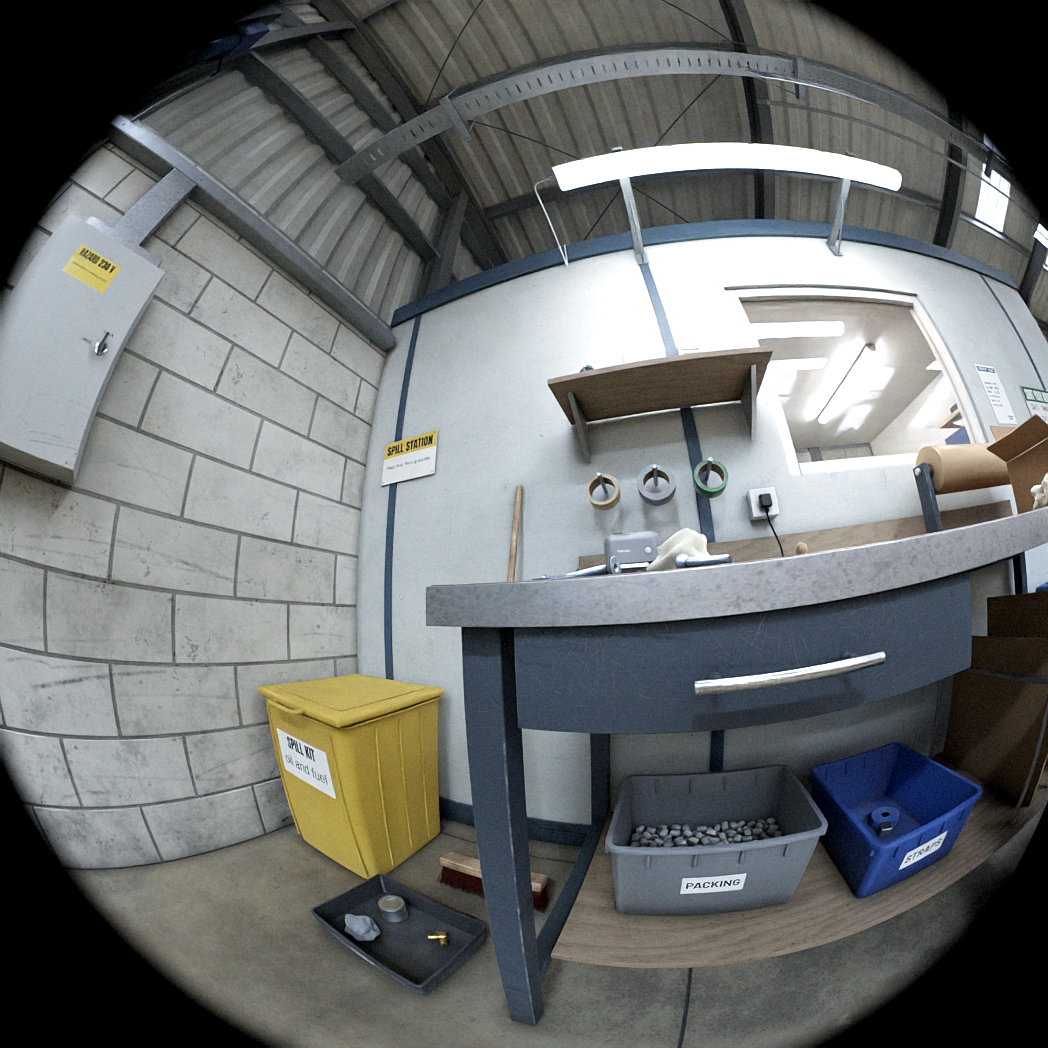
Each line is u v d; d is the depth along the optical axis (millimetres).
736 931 280
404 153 1856
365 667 1310
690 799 654
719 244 1155
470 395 1395
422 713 997
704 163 719
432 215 2418
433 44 1025
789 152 556
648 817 671
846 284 919
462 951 366
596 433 1171
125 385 471
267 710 874
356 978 227
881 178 442
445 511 1314
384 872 656
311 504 1217
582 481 1153
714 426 1037
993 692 312
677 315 1157
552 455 1209
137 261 313
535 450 1236
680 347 917
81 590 346
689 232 1196
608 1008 214
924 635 194
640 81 1546
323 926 358
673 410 1094
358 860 627
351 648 1316
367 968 271
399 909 486
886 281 839
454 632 1200
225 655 780
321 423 1279
